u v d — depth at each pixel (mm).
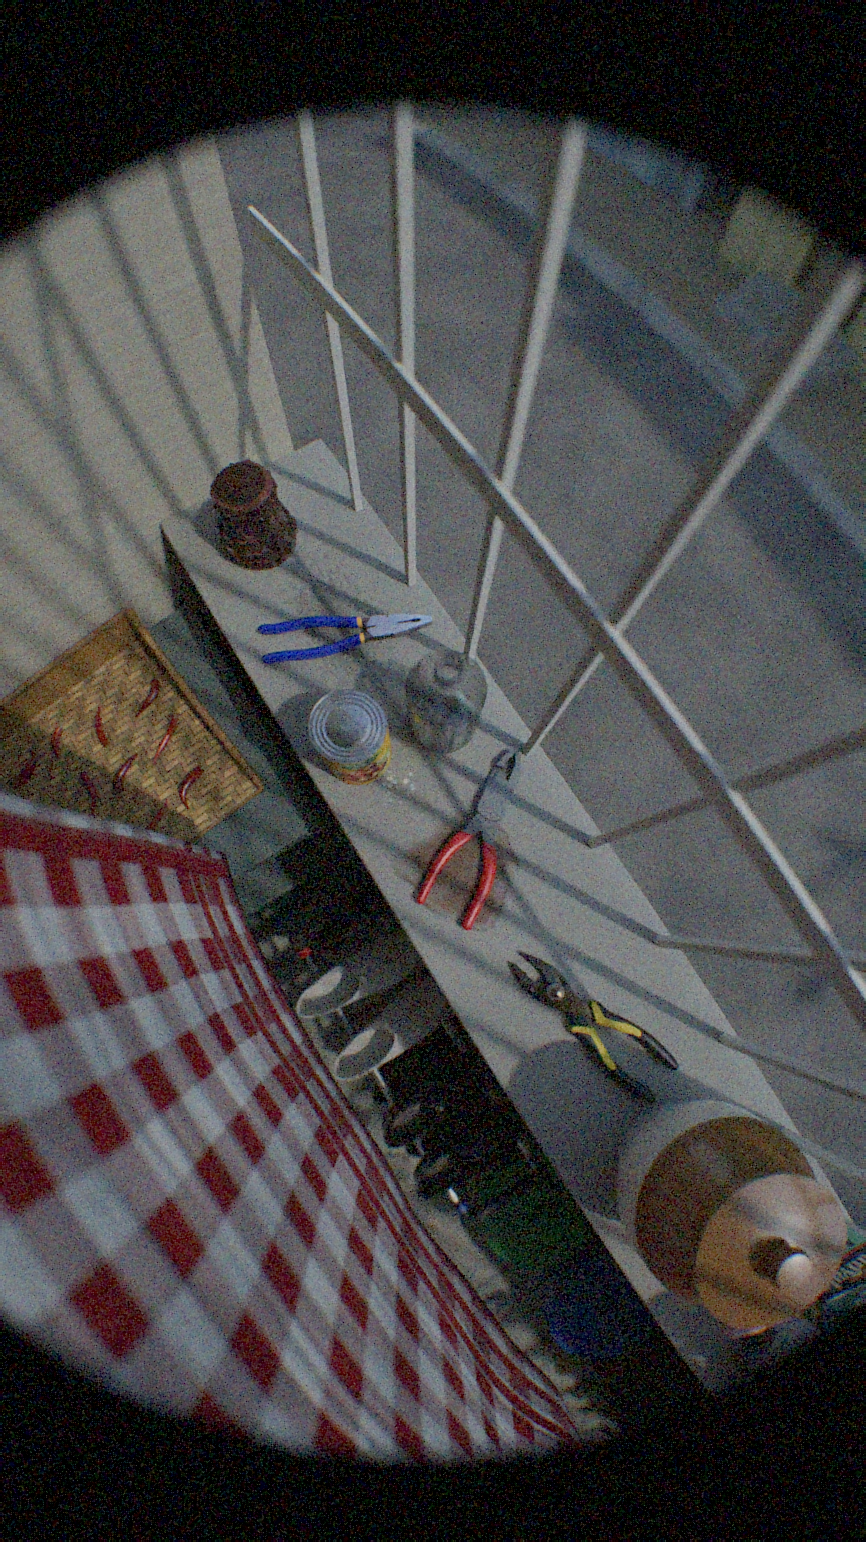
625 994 615
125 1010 309
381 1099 1155
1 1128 182
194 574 715
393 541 725
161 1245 214
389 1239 437
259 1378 202
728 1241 385
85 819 361
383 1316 339
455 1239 1430
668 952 624
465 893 635
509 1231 1171
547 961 622
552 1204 1180
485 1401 384
